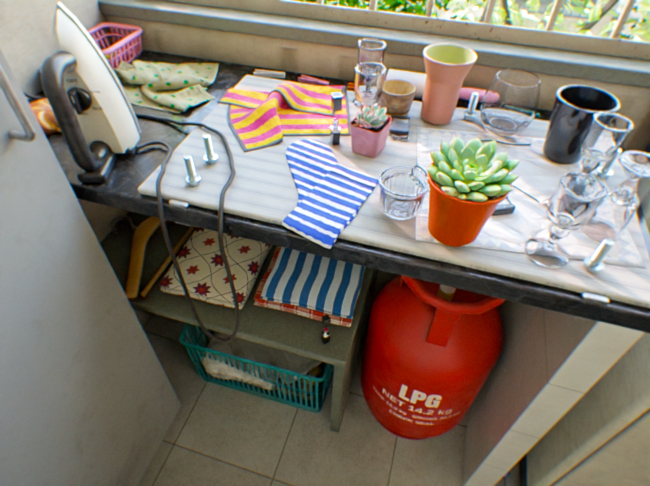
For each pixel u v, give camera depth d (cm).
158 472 118.9
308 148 75.7
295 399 127.0
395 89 85.1
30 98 89.8
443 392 97.6
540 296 56.7
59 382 74.9
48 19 90.4
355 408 131.9
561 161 72.6
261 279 111.6
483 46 85.3
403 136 78.2
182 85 90.7
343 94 89.4
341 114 83.9
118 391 92.5
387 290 106.3
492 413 103.8
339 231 61.4
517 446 92.1
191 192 67.5
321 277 105.4
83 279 75.0
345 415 130.4
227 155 74.4
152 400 107.5
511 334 103.1
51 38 92.0
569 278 56.2
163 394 112.3
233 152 75.1
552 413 79.7
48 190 63.9
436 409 103.9
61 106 60.7
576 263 58.0
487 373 98.8
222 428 127.3
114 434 94.7
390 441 125.3
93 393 84.5
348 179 69.5
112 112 70.0
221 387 136.1
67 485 83.1
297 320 103.1
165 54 105.5
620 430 76.4
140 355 97.7
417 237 60.9
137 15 100.7
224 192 65.6
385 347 98.8
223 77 97.3
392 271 61.8
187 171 66.8
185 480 117.6
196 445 124.0
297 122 81.7
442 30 88.6
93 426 86.8
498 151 75.8
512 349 99.4
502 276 57.9
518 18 437.4
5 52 83.3
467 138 78.6
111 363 88.0
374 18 90.9
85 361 80.2
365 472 119.5
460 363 93.2
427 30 89.5
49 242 66.2
